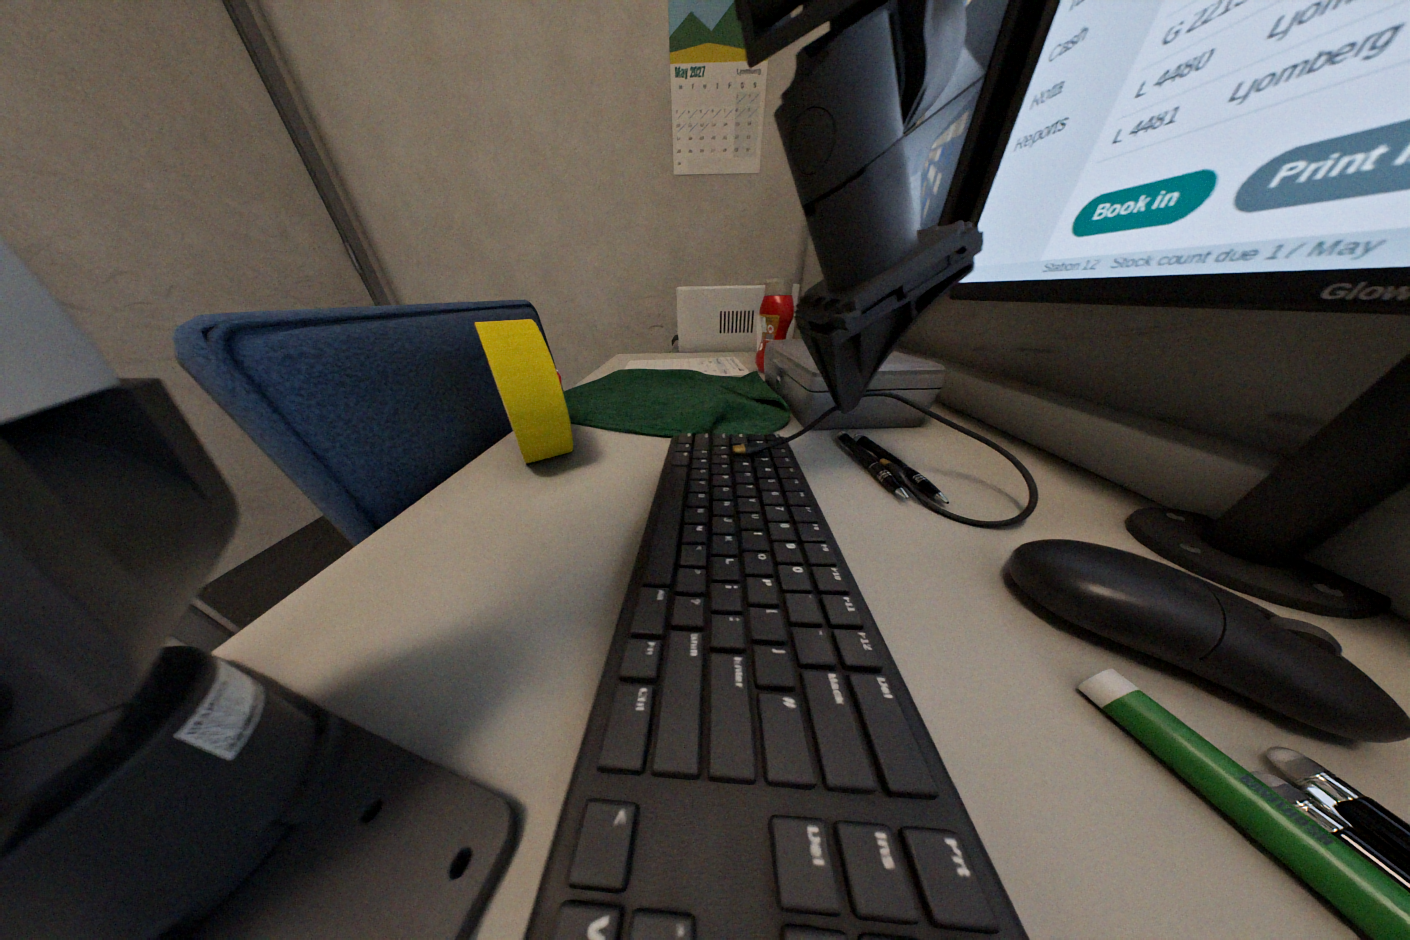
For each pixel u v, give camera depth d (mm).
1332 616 164
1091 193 226
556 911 81
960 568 198
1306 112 145
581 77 1031
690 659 132
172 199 811
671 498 235
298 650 160
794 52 989
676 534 200
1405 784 110
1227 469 216
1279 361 224
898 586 187
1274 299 154
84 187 696
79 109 690
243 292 936
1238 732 123
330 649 161
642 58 1005
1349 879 85
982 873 85
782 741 107
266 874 92
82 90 694
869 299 190
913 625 165
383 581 198
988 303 453
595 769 105
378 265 1322
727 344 938
